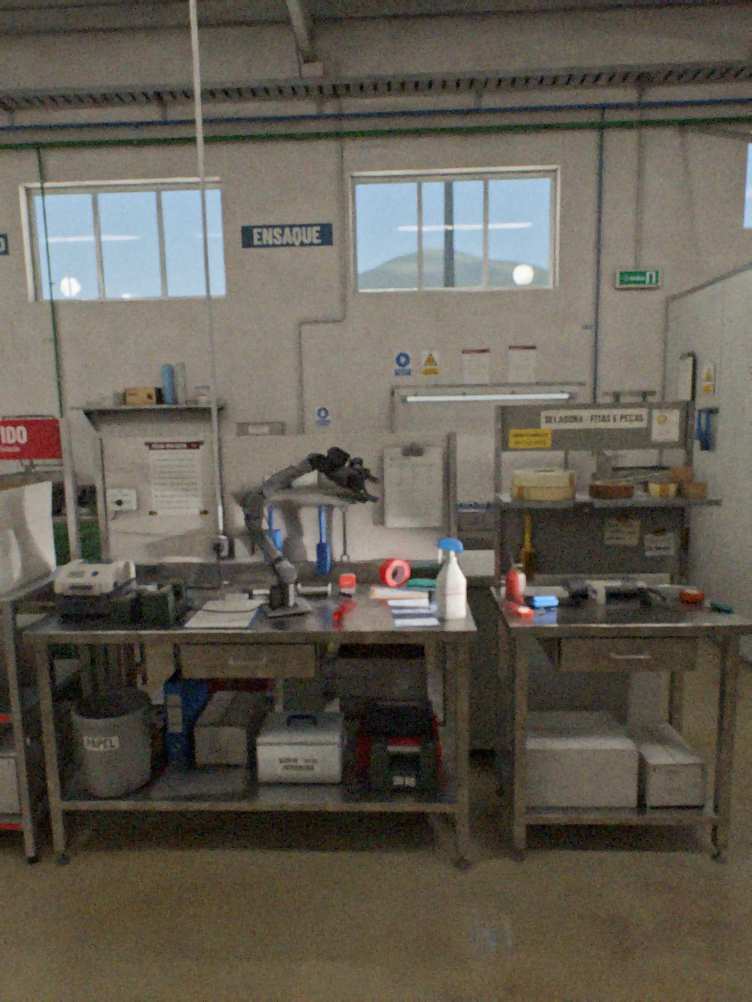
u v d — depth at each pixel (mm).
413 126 4888
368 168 4941
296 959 1857
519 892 2100
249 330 5141
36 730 2462
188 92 4727
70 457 2562
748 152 4825
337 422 5213
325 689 3107
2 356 5244
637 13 4725
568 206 4924
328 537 2639
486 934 1933
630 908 2023
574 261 4976
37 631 2139
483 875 2180
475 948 1883
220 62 4879
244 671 2134
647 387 5083
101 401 5110
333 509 2622
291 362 5162
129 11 4717
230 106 4918
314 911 2036
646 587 2430
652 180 4876
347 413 5200
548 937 1918
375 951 1880
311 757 2303
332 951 1883
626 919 1980
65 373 5243
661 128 4824
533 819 2224
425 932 1945
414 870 2210
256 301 5108
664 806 2261
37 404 5287
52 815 2246
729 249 4922
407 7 4643
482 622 2840
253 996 1741
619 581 2419
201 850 2334
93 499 5218
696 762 2245
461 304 5052
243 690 3124
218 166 4981
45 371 5247
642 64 4550
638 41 4750
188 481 2629
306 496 2619
